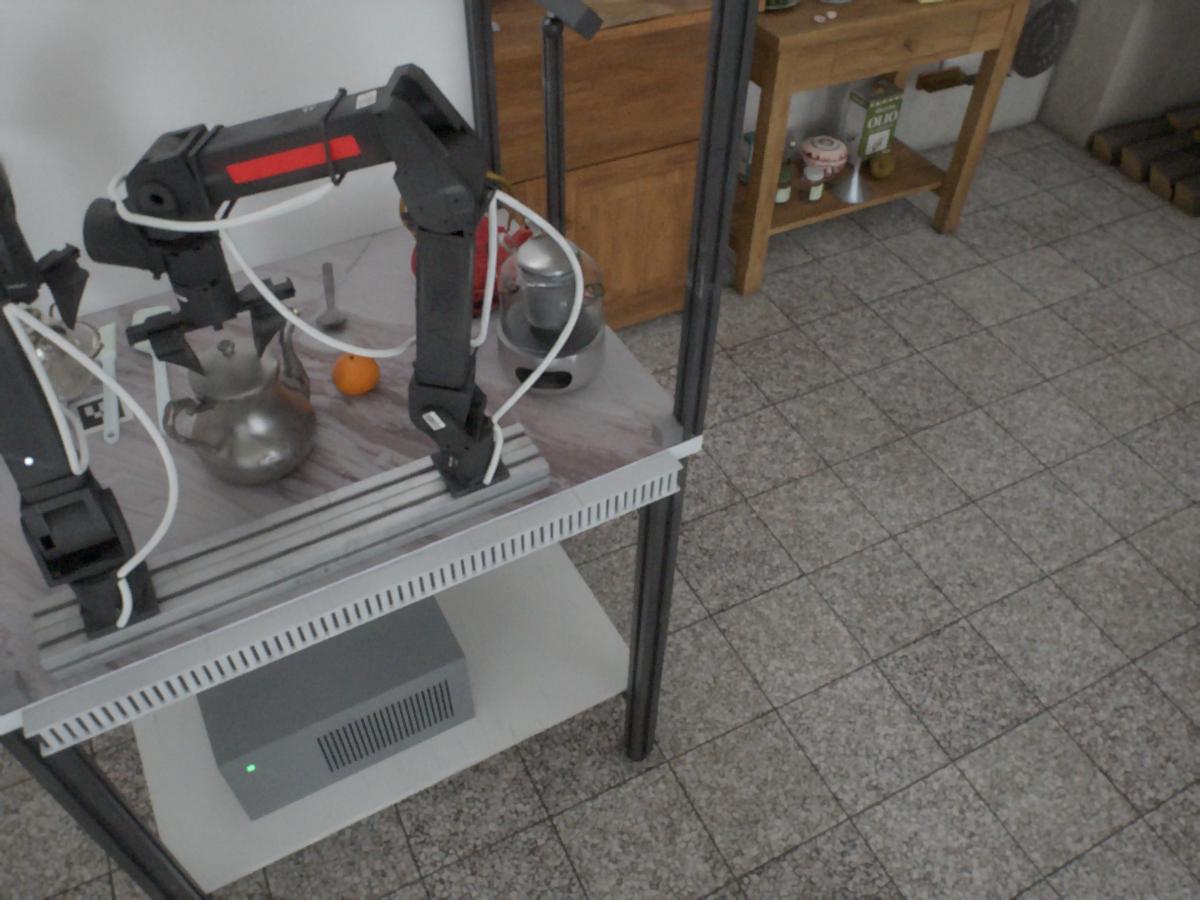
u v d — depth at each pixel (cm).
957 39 255.3
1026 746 185.1
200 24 116.5
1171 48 336.3
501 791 177.7
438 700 153.1
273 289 98.5
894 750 184.3
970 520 225.2
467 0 130.2
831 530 222.6
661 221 243.1
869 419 248.8
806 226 312.0
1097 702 191.8
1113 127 351.9
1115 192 330.7
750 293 285.2
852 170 304.5
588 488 112.4
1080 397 255.9
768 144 248.9
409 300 136.7
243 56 121.5
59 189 120.8
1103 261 301.0
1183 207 322.2
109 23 111.4
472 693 166.0
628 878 166.9
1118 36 323.9
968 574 214.1
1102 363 265.9
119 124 119.4
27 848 168.5
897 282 291.1
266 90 125.8
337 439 117.1
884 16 234.7
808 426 246.7
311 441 111.7
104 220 85.8
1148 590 211.5
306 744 142.6
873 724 188.1
